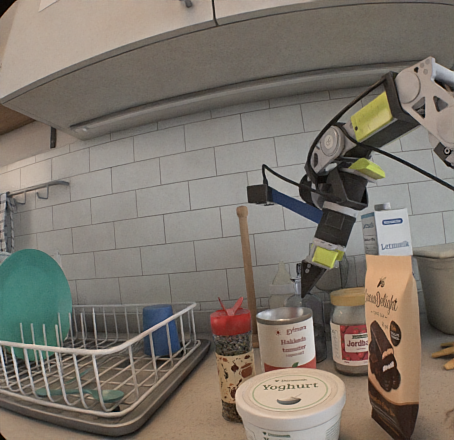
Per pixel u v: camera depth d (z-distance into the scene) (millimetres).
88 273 817
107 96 623
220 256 744
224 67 578
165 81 603
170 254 770
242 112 752
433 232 648
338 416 222
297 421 203
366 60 577
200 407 362
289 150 724
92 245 818
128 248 794
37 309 526
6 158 925
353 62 586
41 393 344
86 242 823
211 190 757
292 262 710
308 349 362
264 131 738
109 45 471
